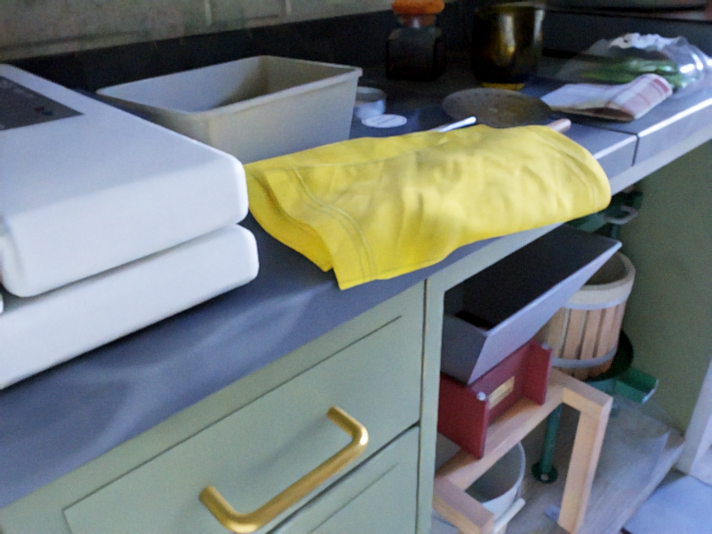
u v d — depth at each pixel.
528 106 0.597
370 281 0.339
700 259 1.116
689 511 1.236
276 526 0.386
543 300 0.710
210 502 0.313
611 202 1.107
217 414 0.309
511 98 0.613
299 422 0.356
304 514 0.395
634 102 0.572
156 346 0.271
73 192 0.244
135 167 0.269
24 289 0.232
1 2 0.533
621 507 1.107
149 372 0.257
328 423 0.376
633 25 0.772
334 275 0.323
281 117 0.437
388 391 0.411
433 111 0.617
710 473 1.320
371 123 0.580
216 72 0.519
